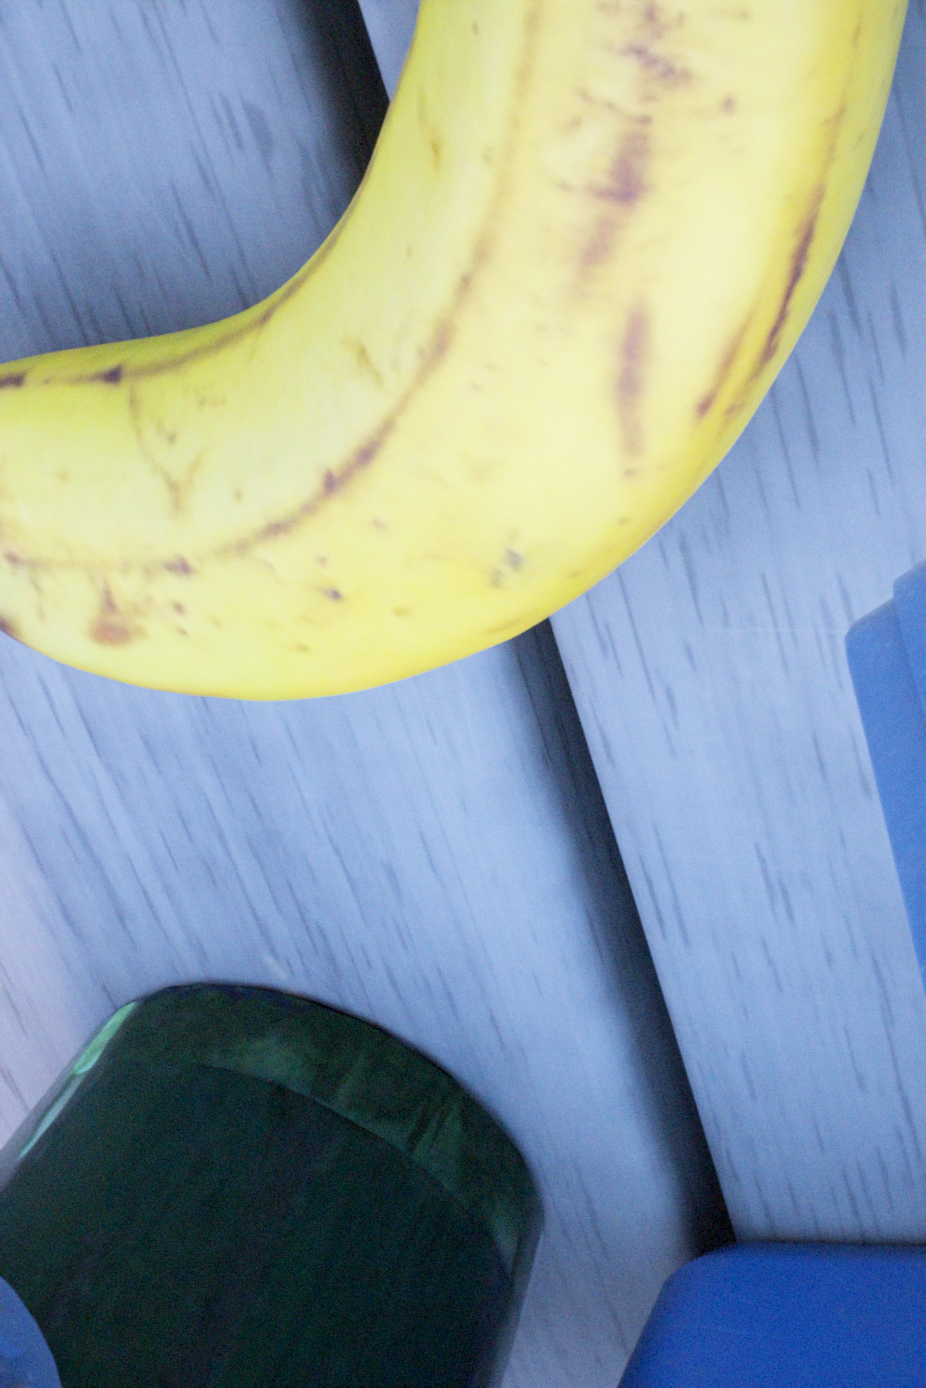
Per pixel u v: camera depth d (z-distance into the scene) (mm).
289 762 327
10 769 345
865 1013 319
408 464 241
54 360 275
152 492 262
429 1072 349
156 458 262
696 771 304
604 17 207
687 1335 338
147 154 278
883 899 307
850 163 219
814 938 314
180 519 260
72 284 292
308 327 247
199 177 277
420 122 227
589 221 218
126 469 264
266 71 267
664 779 307
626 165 214
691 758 303
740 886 313
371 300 237
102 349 274
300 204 275
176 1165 329
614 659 298
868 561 278
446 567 248
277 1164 331
